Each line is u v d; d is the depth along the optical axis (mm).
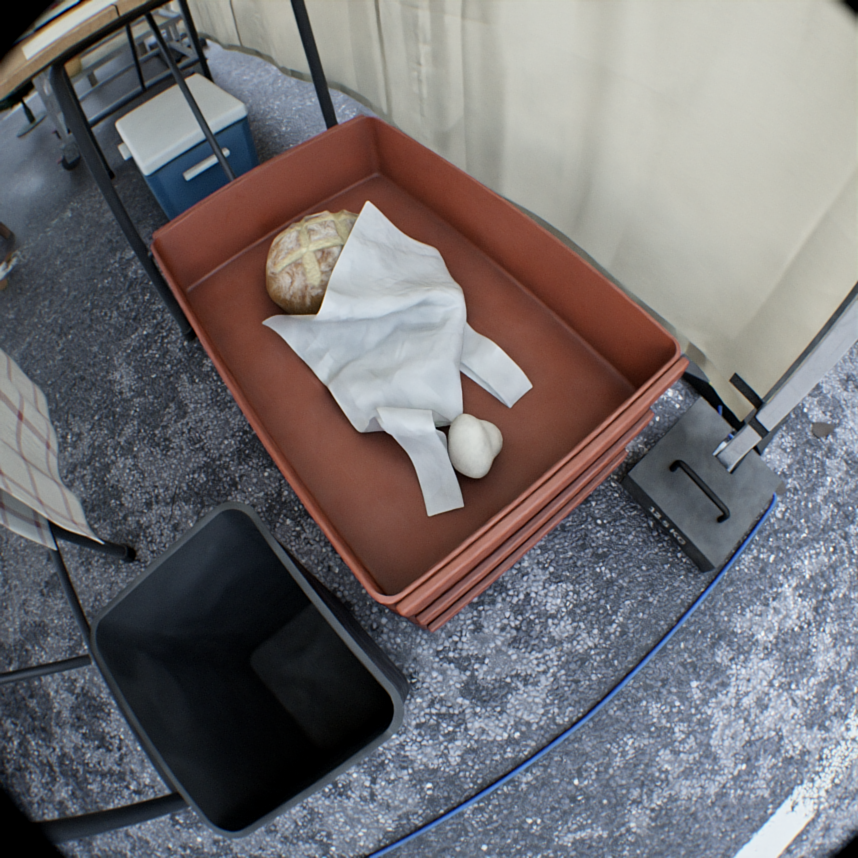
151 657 494
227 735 505
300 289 636
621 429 484
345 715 710
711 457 810
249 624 680
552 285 651
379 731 422
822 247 466
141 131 969
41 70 391
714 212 587
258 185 693
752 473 792
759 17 333
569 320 670
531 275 676
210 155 1007
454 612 663
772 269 565
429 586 426
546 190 839
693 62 446
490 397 640
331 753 663
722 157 519
